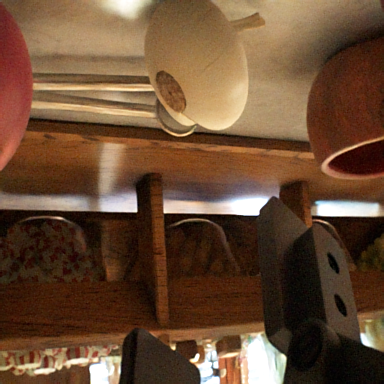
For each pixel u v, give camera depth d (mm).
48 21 285
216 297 520
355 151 386
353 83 308
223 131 460
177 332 480
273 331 132
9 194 524
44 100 342
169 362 192
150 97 386
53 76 320
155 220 492
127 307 478
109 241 595
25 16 279
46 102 343
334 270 151
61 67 333
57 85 321
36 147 415
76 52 319
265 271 145
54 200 558
